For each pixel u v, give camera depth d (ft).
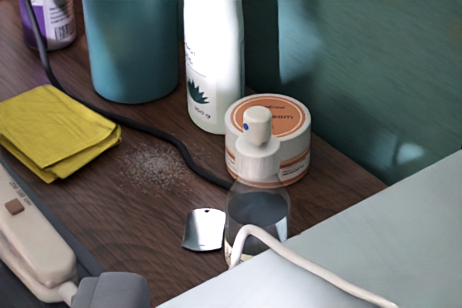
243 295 2.038
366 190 2.903
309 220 2.814
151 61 3.142
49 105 3.160
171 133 3.106
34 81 3.316
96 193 2.907
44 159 2.963
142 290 0.650
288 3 3.064
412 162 2.889
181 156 3.025
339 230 2.174
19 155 3.033
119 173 2.971
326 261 2.106
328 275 2.051
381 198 2.247
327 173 2.960
